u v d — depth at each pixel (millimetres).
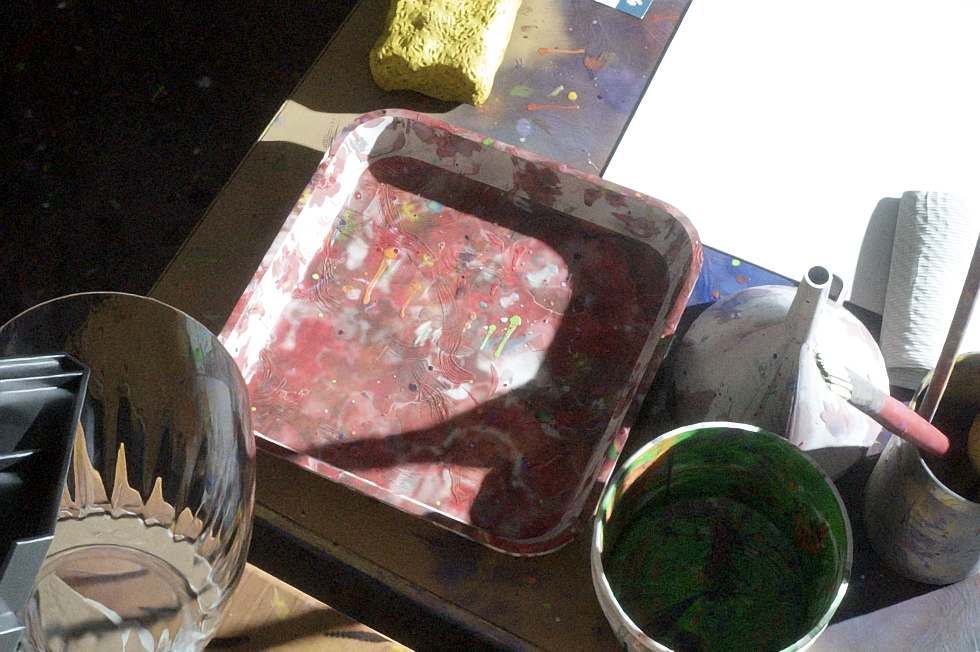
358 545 728
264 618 591
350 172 811
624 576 711
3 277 1669
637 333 769
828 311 718
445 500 734
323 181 790
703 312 759
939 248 759
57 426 346
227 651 585
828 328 692
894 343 743
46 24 1831
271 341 776
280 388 766
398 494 732
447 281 788
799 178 806
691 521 721
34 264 1674
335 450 749
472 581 717
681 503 725
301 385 766
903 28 849
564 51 853
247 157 833
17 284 1663
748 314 718
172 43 1803
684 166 813
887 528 684
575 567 718
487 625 708
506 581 716
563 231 798
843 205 797
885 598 701
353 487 710
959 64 835
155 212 1695
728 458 689
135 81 1780
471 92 821
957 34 845
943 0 857
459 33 815
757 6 860
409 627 1465
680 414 737
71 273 1665
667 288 776
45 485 322
